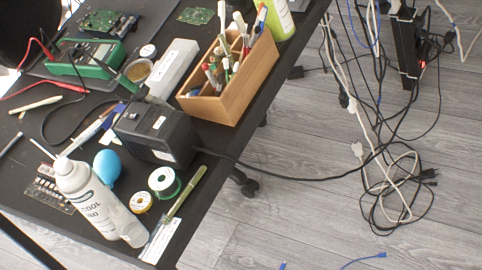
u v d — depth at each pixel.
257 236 1.949
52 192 1.285
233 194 2.078
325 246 1.854
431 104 2.054
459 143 1.930
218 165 1.200
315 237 1.883
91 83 1.464
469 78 2.071
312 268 1.824
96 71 1.431
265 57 1.282
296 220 1.940
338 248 1.837
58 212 1.248
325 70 1.652
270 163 2.110
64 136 1.383
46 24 1.764
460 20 2.243
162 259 1.110
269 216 1.980
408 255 1.758
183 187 1.187
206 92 1.237
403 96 2.110
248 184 2.016
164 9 1.556
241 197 2.060
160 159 1.207
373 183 1.937
